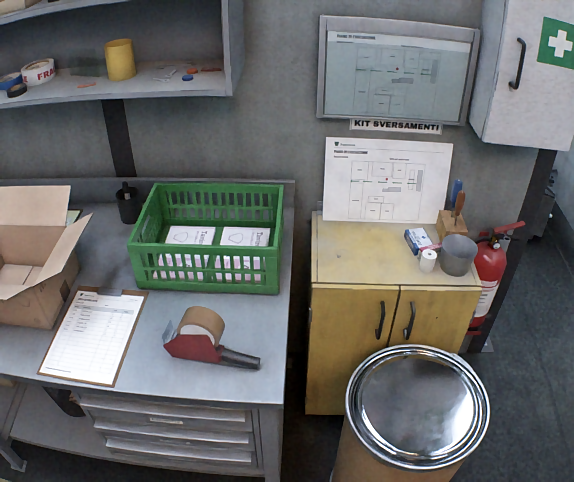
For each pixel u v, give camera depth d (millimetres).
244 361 1121
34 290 1111
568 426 1838
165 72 1261
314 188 1650
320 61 1317
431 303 1442
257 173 1620
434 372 1368
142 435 1218
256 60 1368
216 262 1393
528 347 2220
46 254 1362
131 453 1374
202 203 1495
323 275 1451
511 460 1745
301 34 1312
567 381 2037
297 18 1281
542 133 1251
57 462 1714
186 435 1216
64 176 1645
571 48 1073
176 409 1146
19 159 1598
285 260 1442
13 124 1503
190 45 1317
